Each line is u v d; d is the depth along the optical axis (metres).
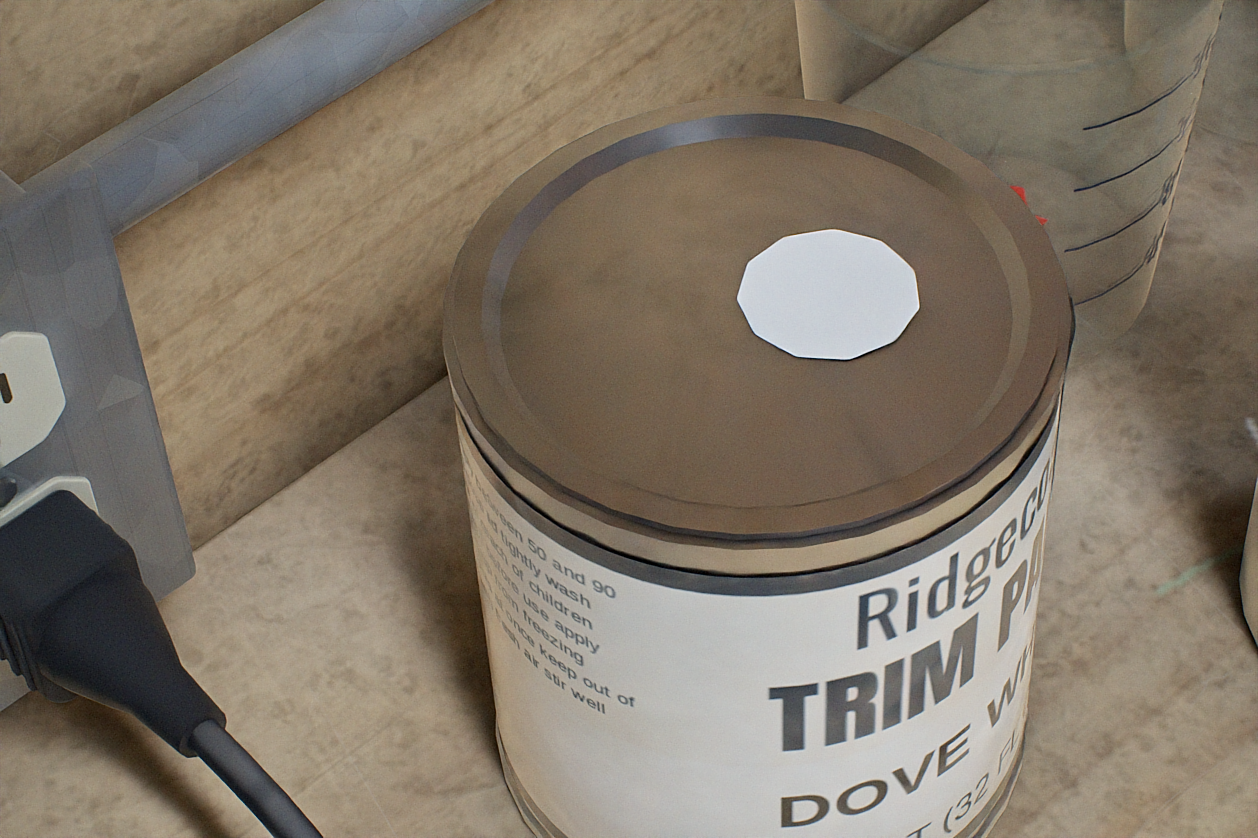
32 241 0.479
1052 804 0.567
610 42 0.643
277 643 0.602
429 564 0.615
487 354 0.485
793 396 0.480
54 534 0.508
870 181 0.514
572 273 0.502
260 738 0.586
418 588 0.610
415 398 0.648
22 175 0.535
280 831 0.484
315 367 0.632
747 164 0.518
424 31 0.564
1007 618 0.509
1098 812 0.565
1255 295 0.657
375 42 0.557
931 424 0.474
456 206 0.636
